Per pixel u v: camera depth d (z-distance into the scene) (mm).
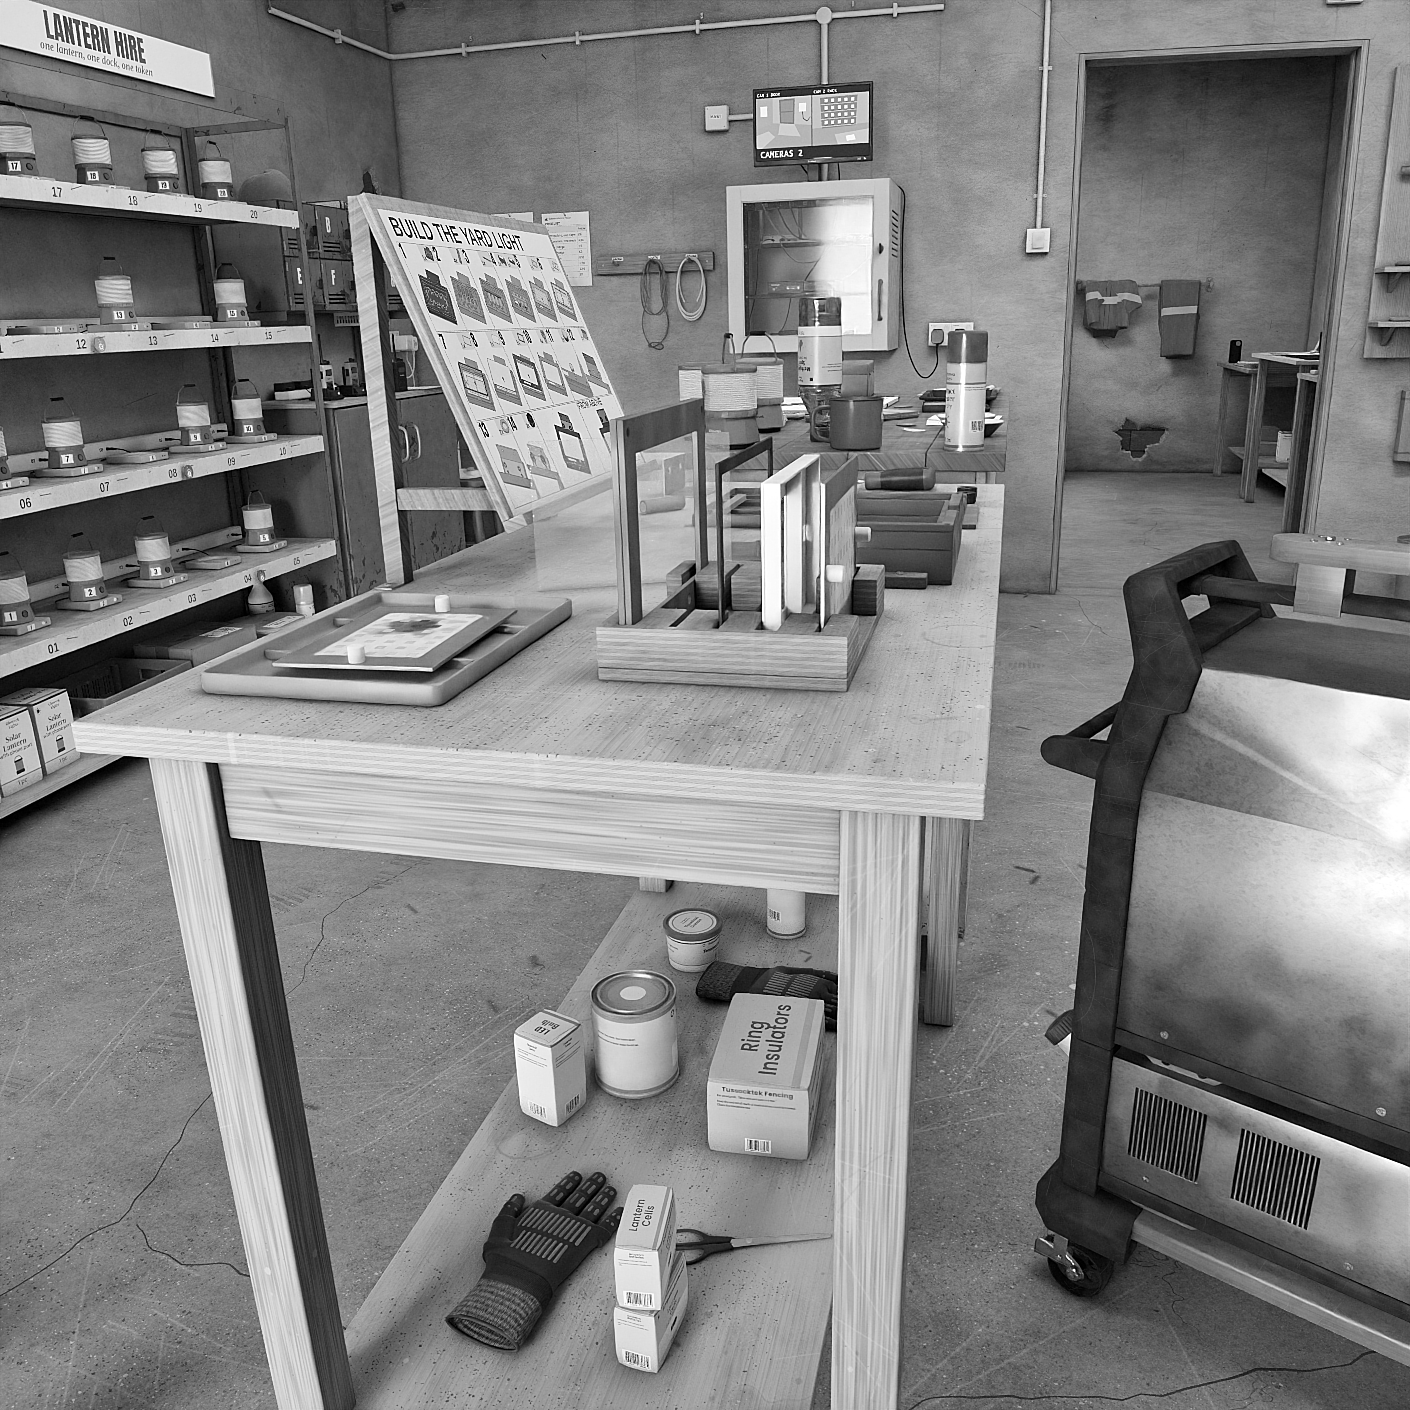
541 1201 1262
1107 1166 1347
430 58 4847
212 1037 883
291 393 4187
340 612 1000
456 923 2327
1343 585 1148
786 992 1635
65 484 2807
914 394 3135
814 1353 1089
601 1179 1307
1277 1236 1225
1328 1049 1140
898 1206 775
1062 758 1259
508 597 1029
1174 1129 1277
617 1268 1042
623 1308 1059
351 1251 1494
